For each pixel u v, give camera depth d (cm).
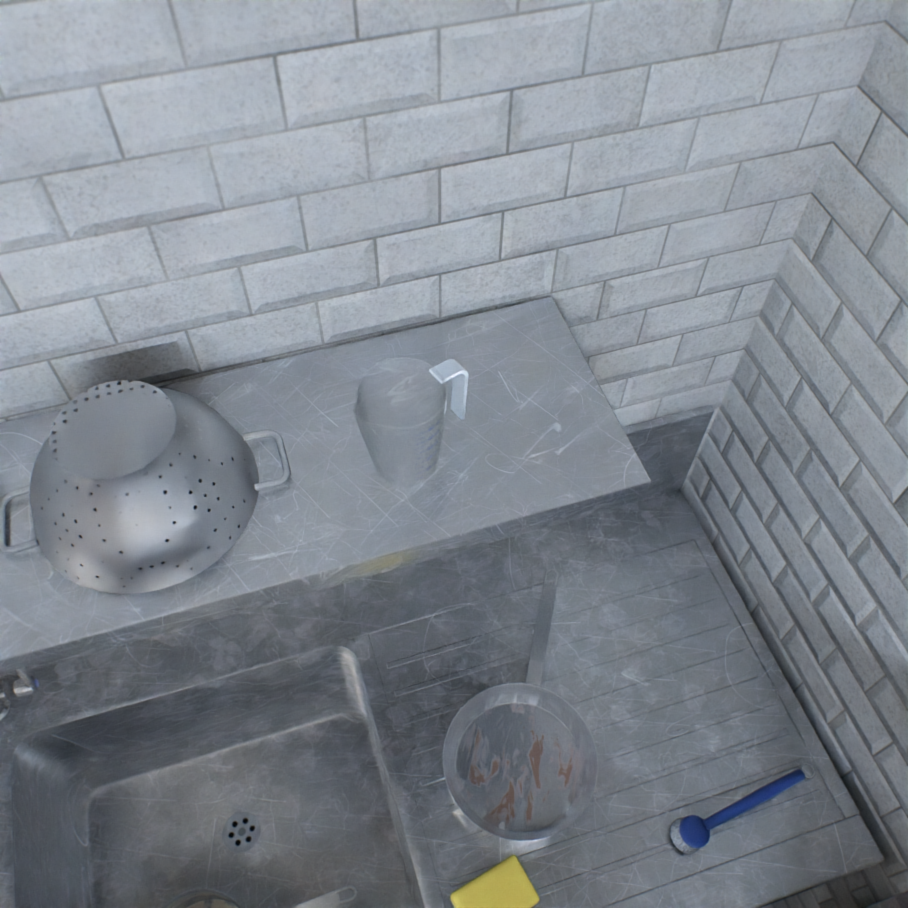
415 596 152.8
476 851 129.7
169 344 98.5
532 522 94.2
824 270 112.7
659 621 150.8
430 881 127.0
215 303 95.7
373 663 145.8
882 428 109.5
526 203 97.9
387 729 139.6
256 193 86.0
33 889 132.0
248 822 161.1
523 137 90.5
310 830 160.4
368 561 89.9
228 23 72.0
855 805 133.3
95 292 89.6
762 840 130.8
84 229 83.3
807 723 140.4
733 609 151.7
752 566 151.3
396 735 139.0
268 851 158.3
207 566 88.9
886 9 91.5
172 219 85.4
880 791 130.4
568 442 98.1
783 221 114.2
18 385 96.5
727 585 154.3
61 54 69.9
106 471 81.2
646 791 134.7
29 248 83.1
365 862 157.4
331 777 165.8
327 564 89.2
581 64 85.5
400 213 93.5
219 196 85.0
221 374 103.5
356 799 163.5
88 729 144.1
